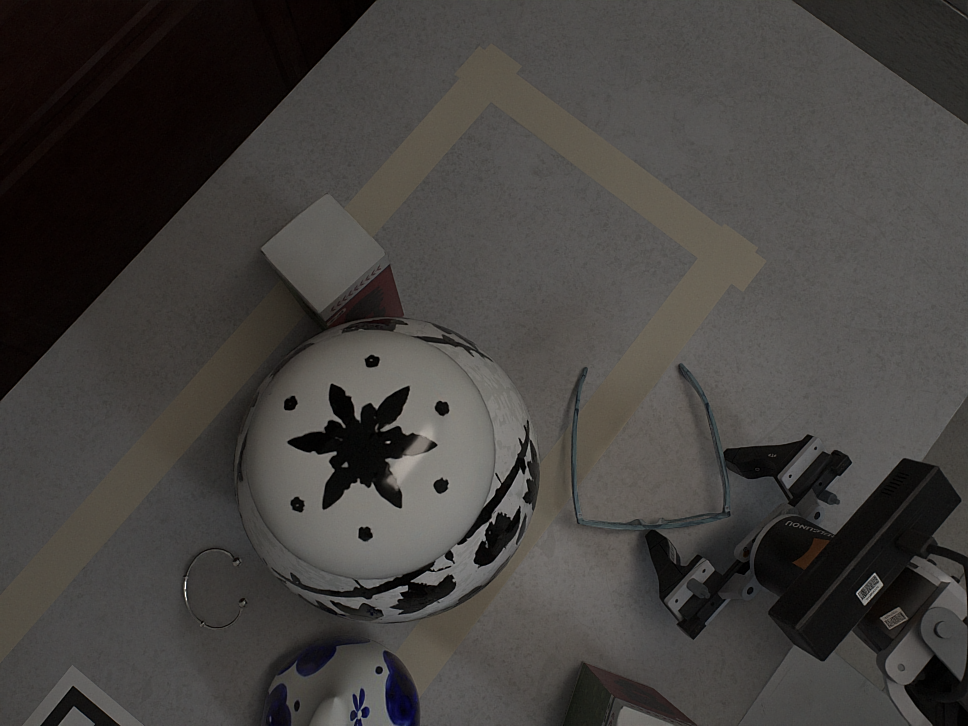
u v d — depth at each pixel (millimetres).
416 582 484
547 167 754
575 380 718
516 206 746
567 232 743
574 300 732
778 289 738
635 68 775
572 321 728
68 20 907
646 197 751
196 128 1229
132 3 966
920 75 977
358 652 587
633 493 701
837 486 707
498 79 769
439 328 542
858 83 778
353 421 415
